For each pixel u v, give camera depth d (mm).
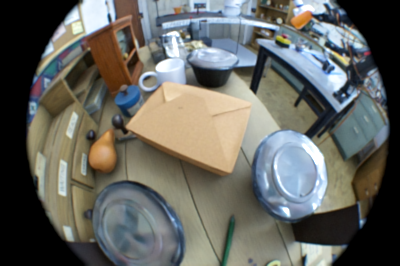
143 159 260
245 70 1825
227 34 2287
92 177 207
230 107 246
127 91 306
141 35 1002
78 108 208
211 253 157
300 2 494
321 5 577
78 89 245
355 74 214
